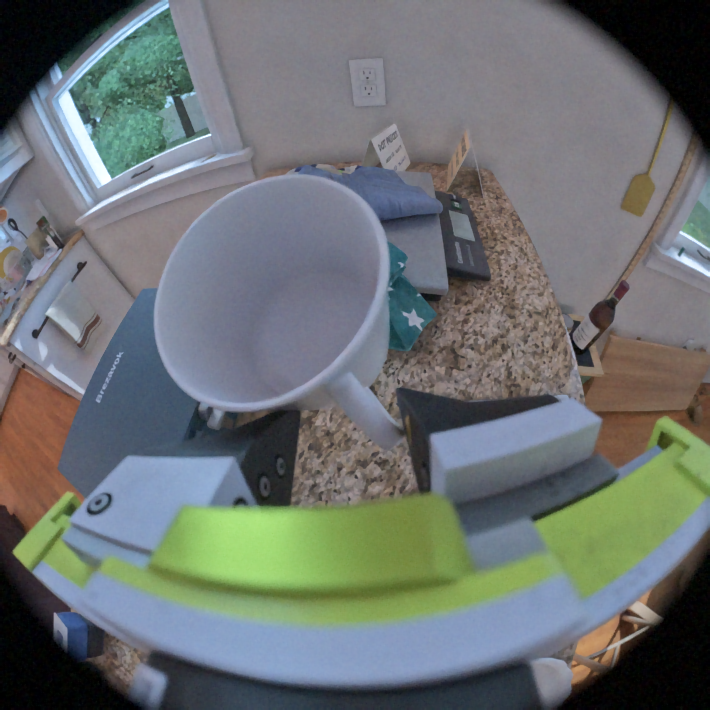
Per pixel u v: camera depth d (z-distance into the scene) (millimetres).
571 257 647
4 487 960
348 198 83
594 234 550
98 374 223
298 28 285
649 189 346
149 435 181
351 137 519
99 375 222
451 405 72
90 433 185
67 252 744
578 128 336
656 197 353
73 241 761
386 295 78
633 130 257
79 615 103
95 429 187
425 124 460
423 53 314
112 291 1072
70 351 847
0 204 528
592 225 530
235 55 332
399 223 328
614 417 958
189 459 55
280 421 91
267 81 399
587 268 656
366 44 315
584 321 626
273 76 389
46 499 965
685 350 667
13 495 935
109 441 180
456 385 249
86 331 896
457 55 300
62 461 169
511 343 264
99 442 179
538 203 547
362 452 227
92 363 984
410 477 210
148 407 195
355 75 380
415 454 78
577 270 677
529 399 60
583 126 326
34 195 566
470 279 318
